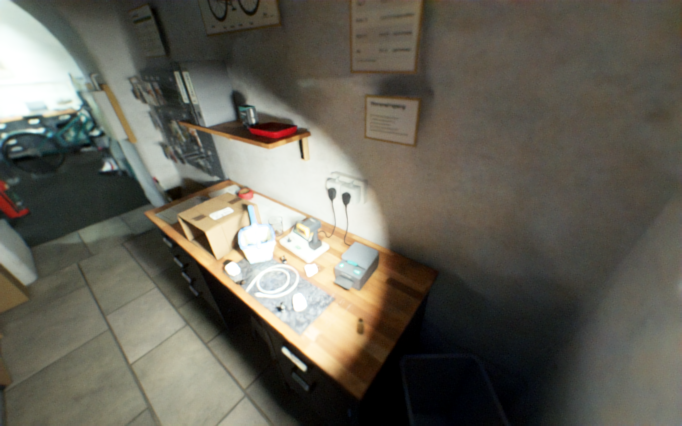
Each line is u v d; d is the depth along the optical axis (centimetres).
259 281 109.6
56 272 239.1
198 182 266.9
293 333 88.8
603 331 71.7
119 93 235.9
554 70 64.0
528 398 108.2
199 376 156.0
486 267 101.0
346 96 105.6
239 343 173.2
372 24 82.7
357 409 82.9
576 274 81.8
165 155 281.4
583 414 66.3
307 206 159.9
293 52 112.3
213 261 122.0
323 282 108.3
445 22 73.5
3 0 425.5
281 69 121.3
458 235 101.9
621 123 61.0
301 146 131.8
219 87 139.7
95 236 287.2
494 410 94.8
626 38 55.0
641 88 56.7
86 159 522.7
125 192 382.3
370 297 100.8
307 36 104.2
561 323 92.1
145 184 320.1
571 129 67.0
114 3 194.6
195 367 160.7
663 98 55.5
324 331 89.0
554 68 63.8
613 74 58.4
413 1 72.8
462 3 69.2
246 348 170.0
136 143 259.2
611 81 59.0
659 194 62.2
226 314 172.0
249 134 122.5
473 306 113.9
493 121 77.1
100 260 251.6
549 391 89.5
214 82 136.7
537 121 70.5
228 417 137.6
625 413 51.0
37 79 534.0
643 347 53.7
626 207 67.1
